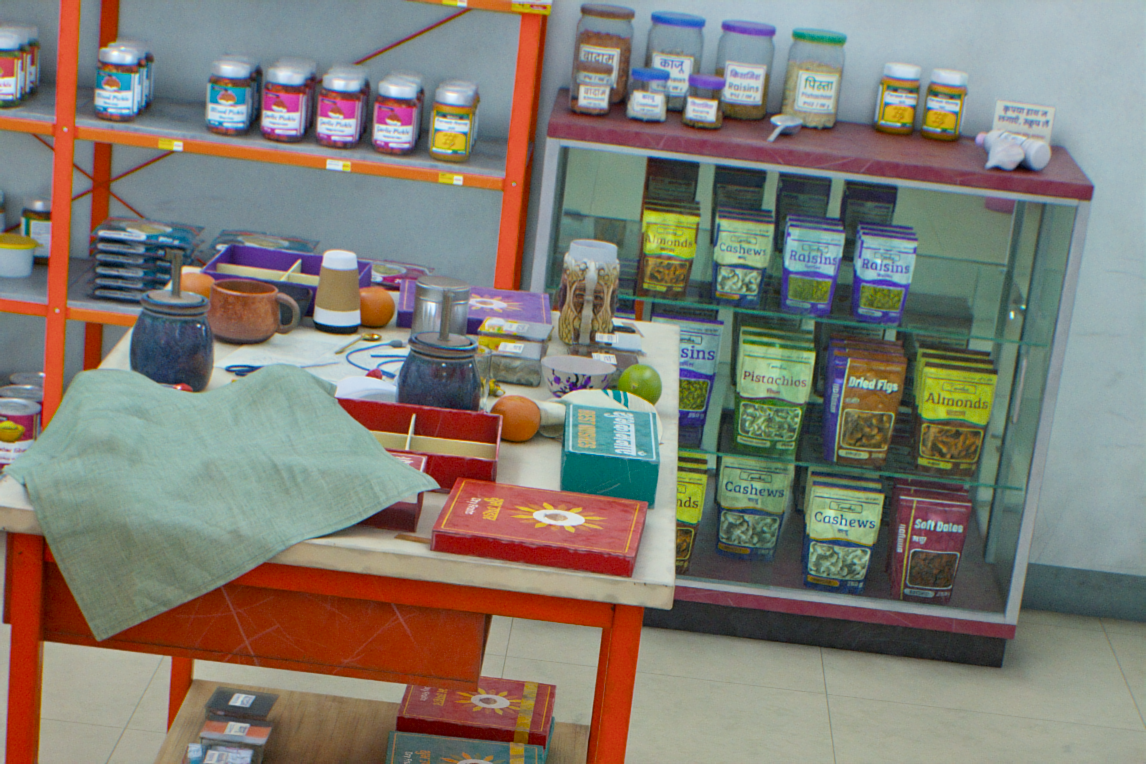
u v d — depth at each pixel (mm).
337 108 5385
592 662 5433
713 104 5393
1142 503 5974
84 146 5803
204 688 4474
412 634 3201
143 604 3119
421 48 5708
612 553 3098
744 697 5343
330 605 3193
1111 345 5861
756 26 5538
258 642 3211
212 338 3614
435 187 5803
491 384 3767
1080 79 5679
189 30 5715
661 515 3345
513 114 5351
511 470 3455
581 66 5388
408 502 3272
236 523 3105
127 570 3110
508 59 5709
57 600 3203
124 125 5392
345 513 3133
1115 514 5985
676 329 4287
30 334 5943
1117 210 5765
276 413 3227
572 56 5702
